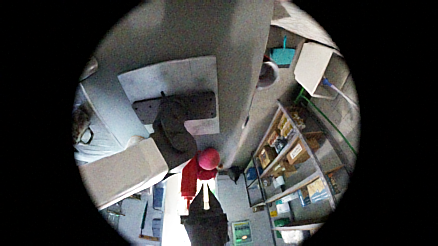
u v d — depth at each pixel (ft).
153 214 6.379
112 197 0.298
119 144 1.223
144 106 0.791
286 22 1.177
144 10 0.413
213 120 1.001
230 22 0.525
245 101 0.946
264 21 0.515
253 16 0.497
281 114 4.406
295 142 3.489
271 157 5.468
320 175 2.259
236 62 0.708
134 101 0.782
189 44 0.603
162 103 0.766
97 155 1.439
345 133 2.475
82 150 1.344
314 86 2.516
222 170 8.999
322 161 3.387
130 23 0.444
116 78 0.673
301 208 4.048
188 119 0.926
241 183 8.488
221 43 0.615
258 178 6.141
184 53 0.640
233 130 1.201
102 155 1.450
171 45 0.593
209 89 0.785
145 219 6.027
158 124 0.666
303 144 3.002
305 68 2.758
